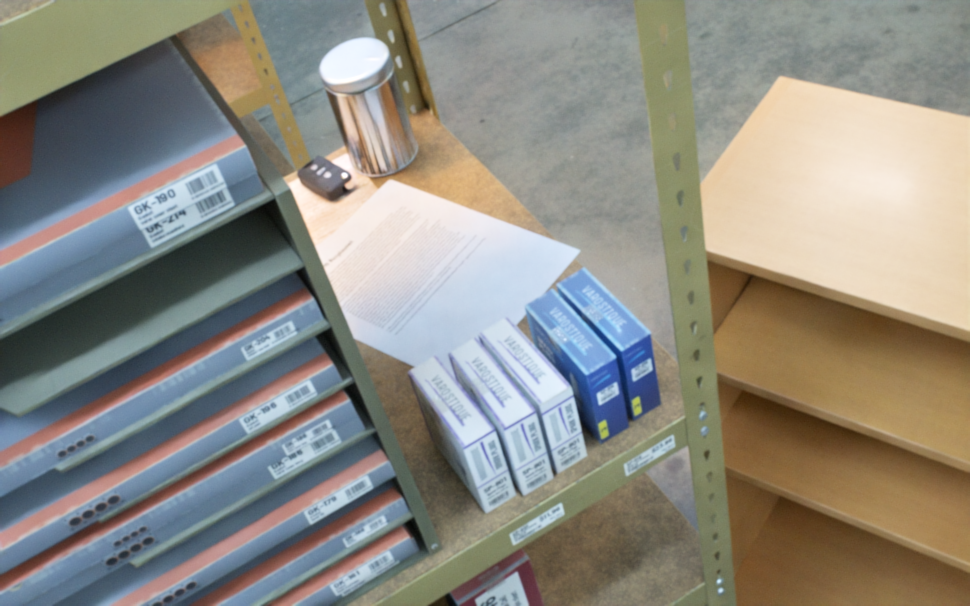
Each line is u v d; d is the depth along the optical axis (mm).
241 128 805
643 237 2590
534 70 3081
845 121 1372
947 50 2809
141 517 861
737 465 1567
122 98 778
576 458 1097
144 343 772
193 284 802
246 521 943
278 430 888
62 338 791
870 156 1325
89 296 815
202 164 711
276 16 3515
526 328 1226
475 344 1085
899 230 1242
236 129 805
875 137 1344
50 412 803
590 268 2559
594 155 2807
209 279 802
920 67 2787
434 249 1333
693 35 3046
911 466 1515
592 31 3146
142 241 730
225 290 791
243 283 792
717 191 1336
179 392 816
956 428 1319
